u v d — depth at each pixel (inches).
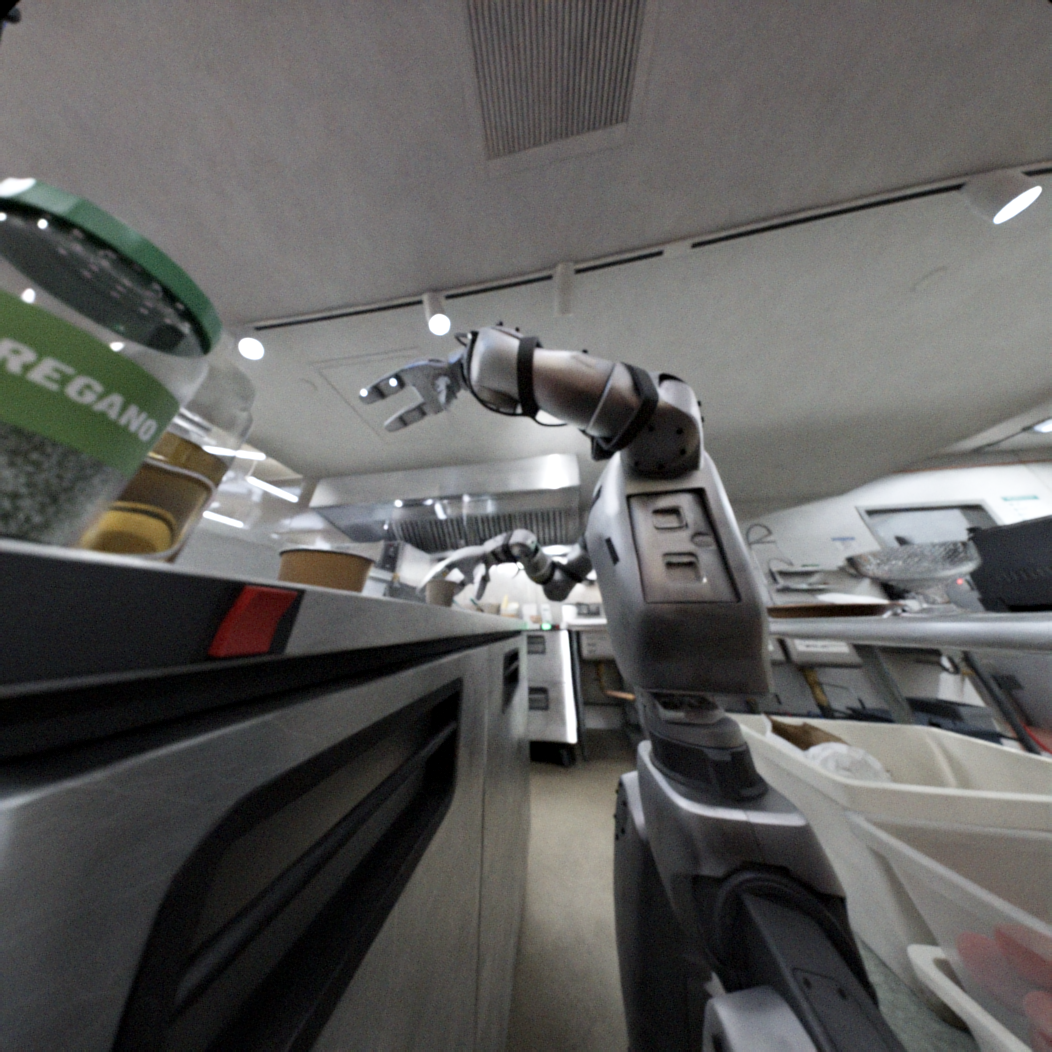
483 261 39.86
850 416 71.54
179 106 28.79
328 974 6.56
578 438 76.47
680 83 27.98
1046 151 32.58
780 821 7.75
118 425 3.67
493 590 118.31
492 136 30.35
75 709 3.85
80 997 3.26
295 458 83.95
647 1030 9.99
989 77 28.11
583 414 9.65
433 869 11.33
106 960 3.46
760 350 53.78
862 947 23.57
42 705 3.62
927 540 126.29
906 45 26.56
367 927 7.58
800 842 7.51
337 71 27.07
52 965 3.10
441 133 30.20
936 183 34.56
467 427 71.54
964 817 20.84
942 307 48.08
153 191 34.12
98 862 3.45
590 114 29.30
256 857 6.28
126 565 3.44
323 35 25.52
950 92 28.96
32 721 3.55
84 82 27.39
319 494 91.69
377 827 10.10
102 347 3.54
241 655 4.49
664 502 10.70
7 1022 2.77
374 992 7.83
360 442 76.96
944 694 85.82
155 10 24.29
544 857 42.69
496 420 69.26
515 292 43.40
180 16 24.60
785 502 115.84
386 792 8.61
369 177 32.90
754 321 48.74
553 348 51.87
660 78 27.70
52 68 26.54
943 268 42.79
